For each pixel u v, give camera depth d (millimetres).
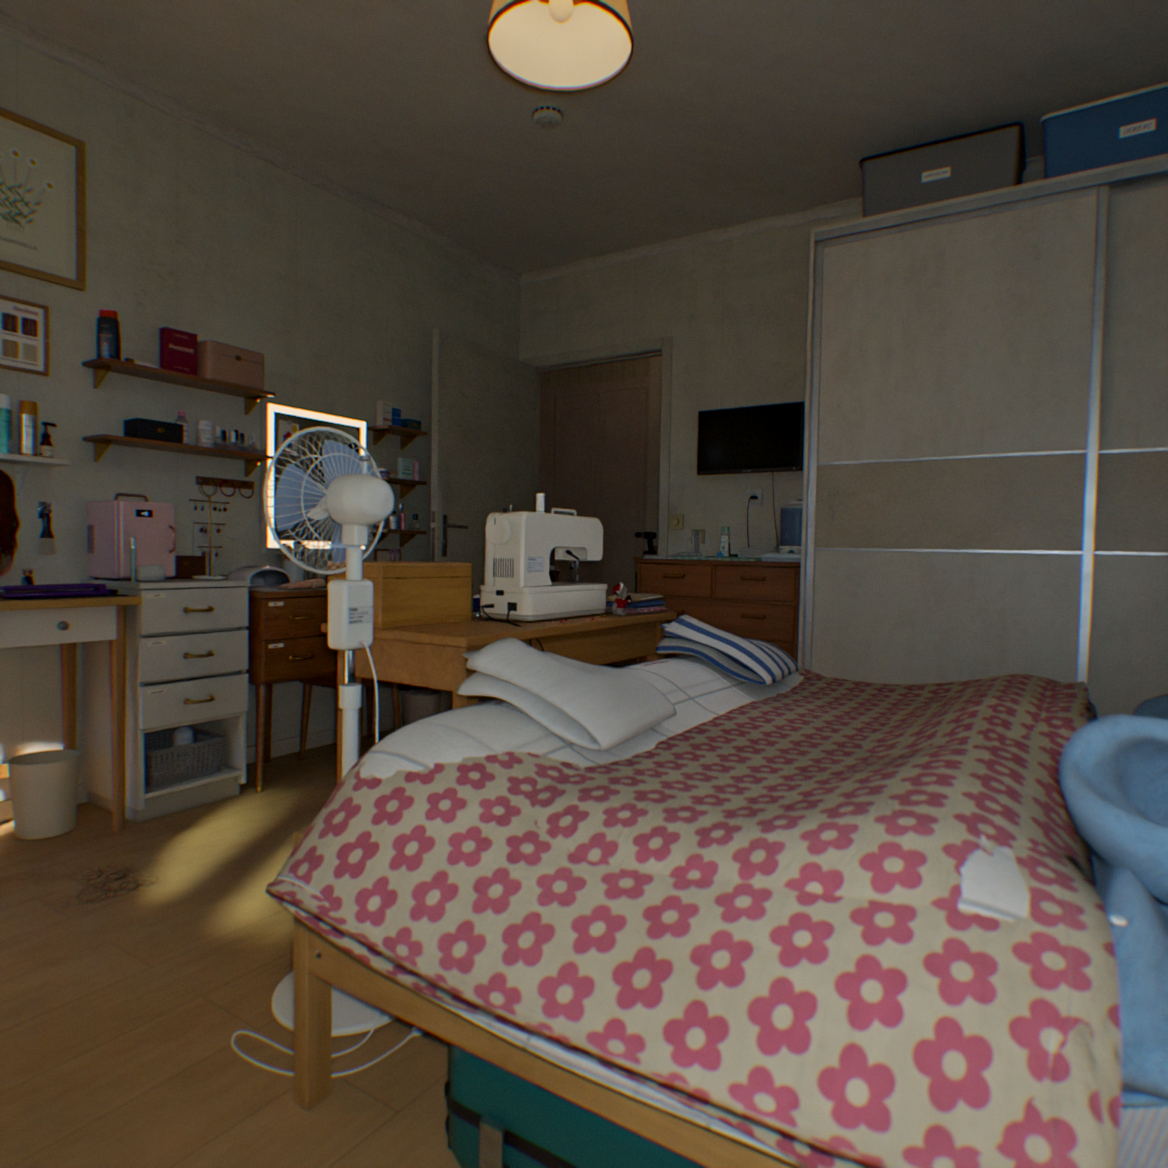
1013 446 2758
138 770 2506
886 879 752
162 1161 1139
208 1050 1395
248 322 3196
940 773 962
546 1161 1025
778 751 1334
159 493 2916
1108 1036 598
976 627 2838
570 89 1965
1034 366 2715
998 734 1142
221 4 2355
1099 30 2395
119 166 2749
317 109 2918
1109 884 766
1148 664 2588
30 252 2520
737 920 777
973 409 2825
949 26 2395
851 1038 651
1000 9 2315
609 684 1334
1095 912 702
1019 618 2761
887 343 2983
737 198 3590
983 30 2409
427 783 1064
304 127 3045
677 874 869
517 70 1919
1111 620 2642
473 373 4093
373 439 3773
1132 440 2597
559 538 2088
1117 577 2629
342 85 2763
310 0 2333
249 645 2850
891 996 665
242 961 1700
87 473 2702
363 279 3689
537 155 3233
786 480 3820
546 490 6598
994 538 2798
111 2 2351
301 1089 1254
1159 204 2539
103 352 2654
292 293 3366
